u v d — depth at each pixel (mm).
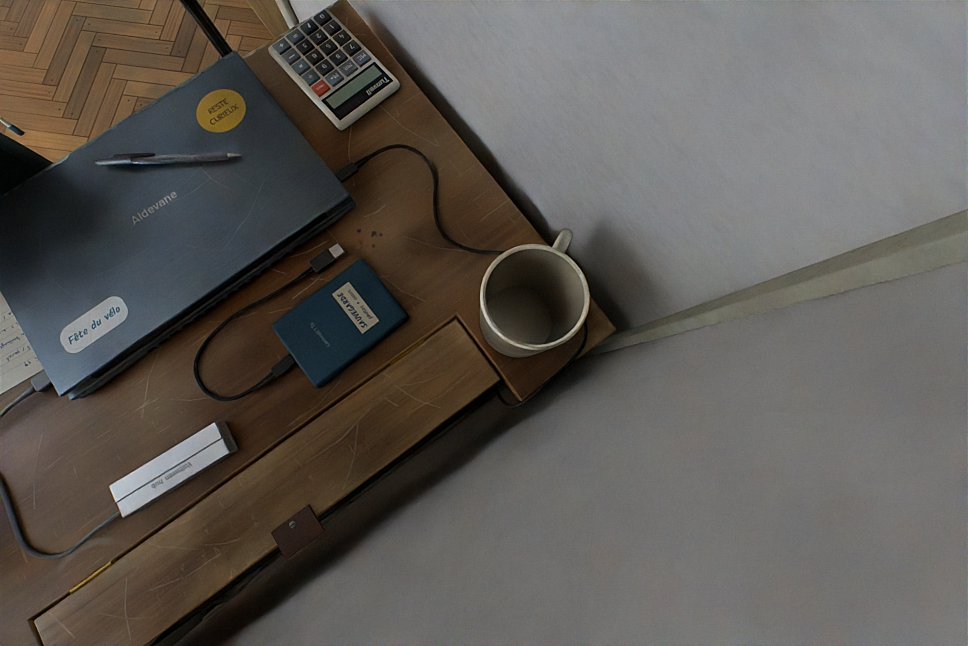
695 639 59
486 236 340
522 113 277
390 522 325
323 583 284
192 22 1286
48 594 290
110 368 307
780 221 161
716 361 159
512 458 242
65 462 308
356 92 356
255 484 302
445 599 128
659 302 277
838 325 118
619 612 74
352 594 207
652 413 154
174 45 1269
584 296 234
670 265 240
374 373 319
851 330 110
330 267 336
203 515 299
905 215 123
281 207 325
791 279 159
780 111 136
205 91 348
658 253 243
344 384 317
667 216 216
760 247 177
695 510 86
